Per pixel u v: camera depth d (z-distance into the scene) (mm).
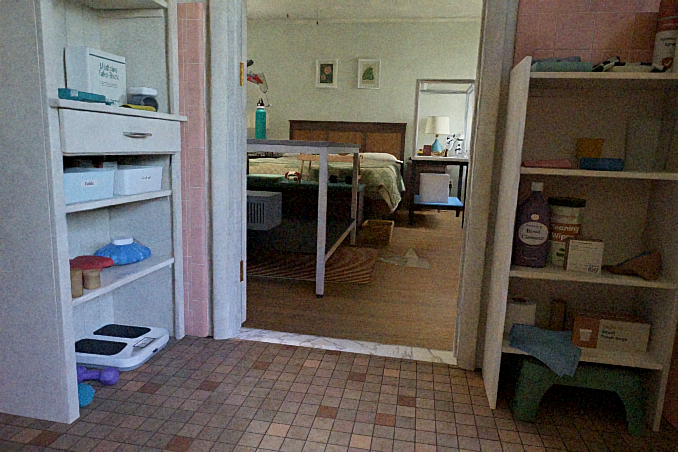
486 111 1473
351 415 1317
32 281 1176
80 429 1208
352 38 5894
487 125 1477
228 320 1795
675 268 1238
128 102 1558
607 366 1320
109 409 1302
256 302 2223
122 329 1724
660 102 1359
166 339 1697
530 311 1418
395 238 3936
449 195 5979
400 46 5798
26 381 1233
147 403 1339
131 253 1590
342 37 5916
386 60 5858
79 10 1551
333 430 1245
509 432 1265
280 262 2968
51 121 1100
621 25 1362
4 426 1210
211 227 1745
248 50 6178
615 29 1367
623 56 1374
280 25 6043
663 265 1299
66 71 1490
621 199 1422
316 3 5248
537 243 1327
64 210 1158
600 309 1486
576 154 1426
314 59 6029
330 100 6076
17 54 1079
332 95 6060
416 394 1445
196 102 1655
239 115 1734
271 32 6080
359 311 2154
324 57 6001
